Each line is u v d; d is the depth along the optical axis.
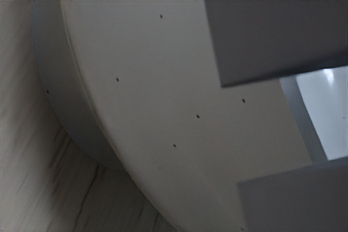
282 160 0.108
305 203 0.053
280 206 0.057
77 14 0.130
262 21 0.054
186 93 0.115
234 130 0.112
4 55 0.157
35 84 0.163
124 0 0.119
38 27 0.163
